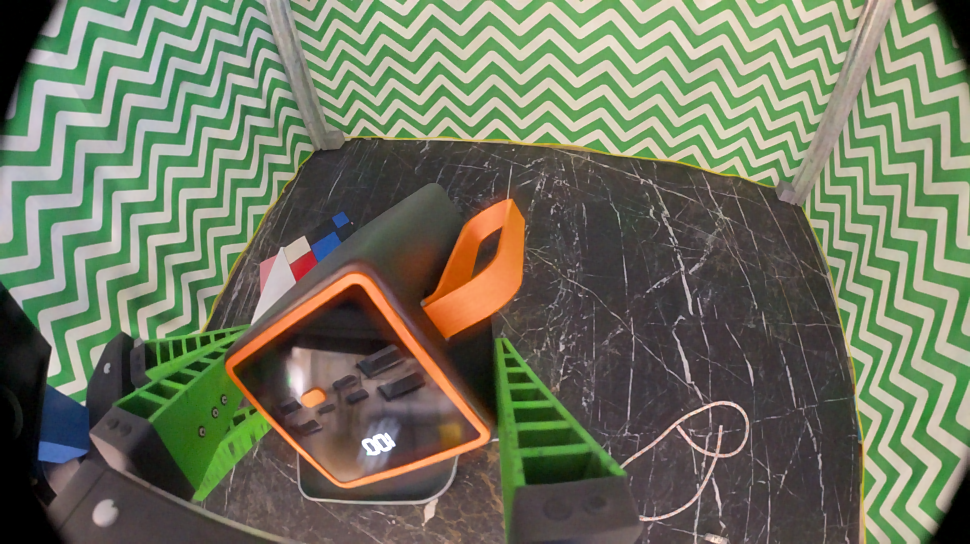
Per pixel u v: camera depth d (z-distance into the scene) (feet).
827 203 1.826
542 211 2.205
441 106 2.484
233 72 1.683
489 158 2.530
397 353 0.303
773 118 1.867
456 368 0.300
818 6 1.090
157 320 1.404
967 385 0.506
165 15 0.981
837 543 0.825
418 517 1.260
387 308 0.265
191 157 1.541
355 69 2.291
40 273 0.633
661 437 1.386
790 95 1.667
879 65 1.006
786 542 0.938
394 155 2.632
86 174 0.831
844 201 1.620
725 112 1.981
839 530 0.864
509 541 0.196
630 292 1.847
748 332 1.644
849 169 1.527
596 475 0.209
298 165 2.662
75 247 0.821
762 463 1.225
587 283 1.895
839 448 1.139
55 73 0.520
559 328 1.757
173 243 1.525
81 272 0.870
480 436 0.311
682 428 1.409
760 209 2.164
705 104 2.002
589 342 1.703
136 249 1.234
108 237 1.037
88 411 0.250
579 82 2.146
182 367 0.254
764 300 1.744
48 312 0.674
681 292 1.824
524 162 2.485
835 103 1.474
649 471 1.315
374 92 2.437
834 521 0.907
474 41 2.009
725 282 1.838
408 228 0.377
